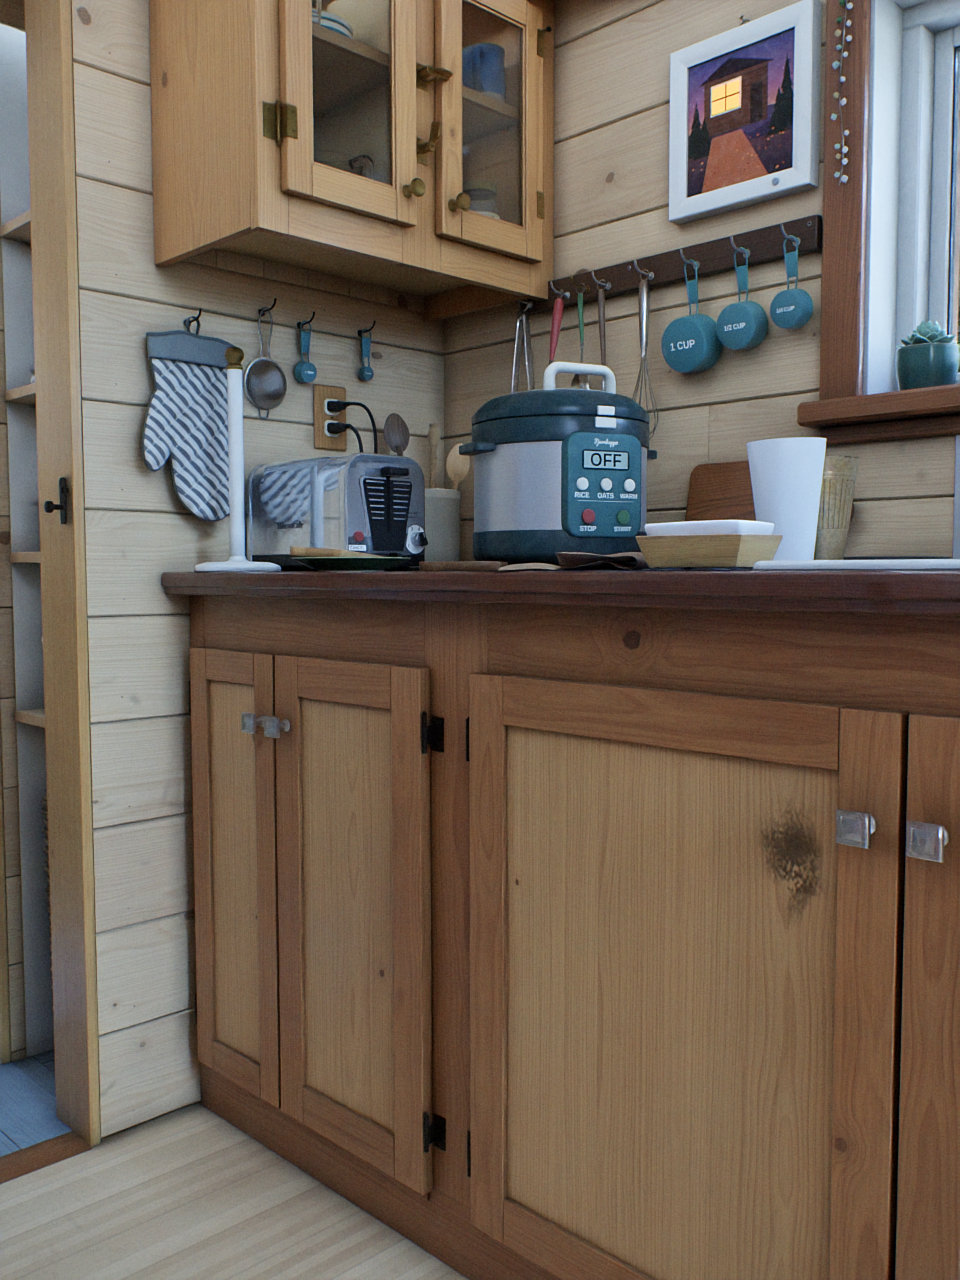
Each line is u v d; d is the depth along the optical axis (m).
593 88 1.924
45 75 1.697
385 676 1.462
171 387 1.779
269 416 1.945
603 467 1.596
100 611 1.745
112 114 1.720
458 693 1.392
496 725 1.318
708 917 1.125
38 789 2.081
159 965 1.846
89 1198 1.626
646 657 1.181
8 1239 1.526
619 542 1.622
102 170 1.713
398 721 1.447
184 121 1.692
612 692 1.191
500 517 1.634
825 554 1.324
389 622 1.482
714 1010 1.125
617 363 1.916
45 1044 2.113
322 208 1.642
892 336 1.643
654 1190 1.192
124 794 1.787
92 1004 1.761
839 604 0.973
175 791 1.851
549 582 1.207
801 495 1.252
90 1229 1.549
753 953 1.089
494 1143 1.356
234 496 1.760
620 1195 1.226
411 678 1.424
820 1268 1.054
